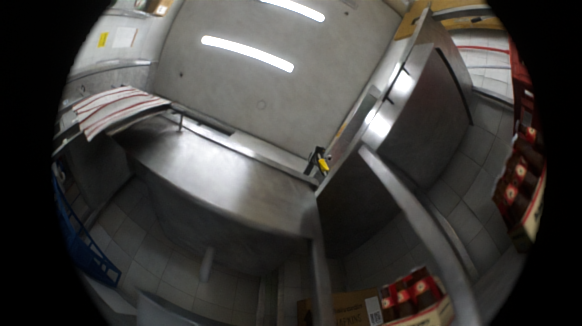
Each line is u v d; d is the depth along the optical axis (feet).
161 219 1.162
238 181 1.261
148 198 1.894
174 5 2.001
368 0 3.263
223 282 1.716
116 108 0.517
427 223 0.602
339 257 3.159
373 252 2.537
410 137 1.220
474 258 0.575
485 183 0.819
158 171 0.792
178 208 1.028
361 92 6.023
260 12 3.862
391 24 3.882
